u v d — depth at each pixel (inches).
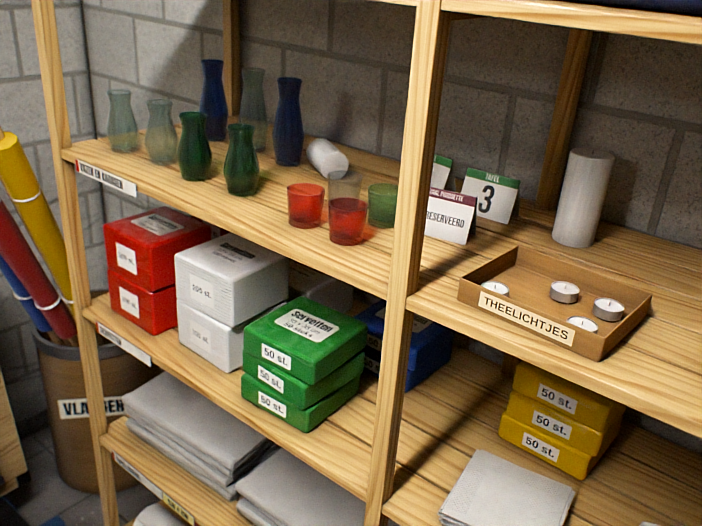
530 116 48.20
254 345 46.52
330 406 47.96
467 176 46.25
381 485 40.45
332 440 46.19
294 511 54.44
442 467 44.51
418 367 51.52
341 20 56.18
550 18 25.49
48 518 80.81
